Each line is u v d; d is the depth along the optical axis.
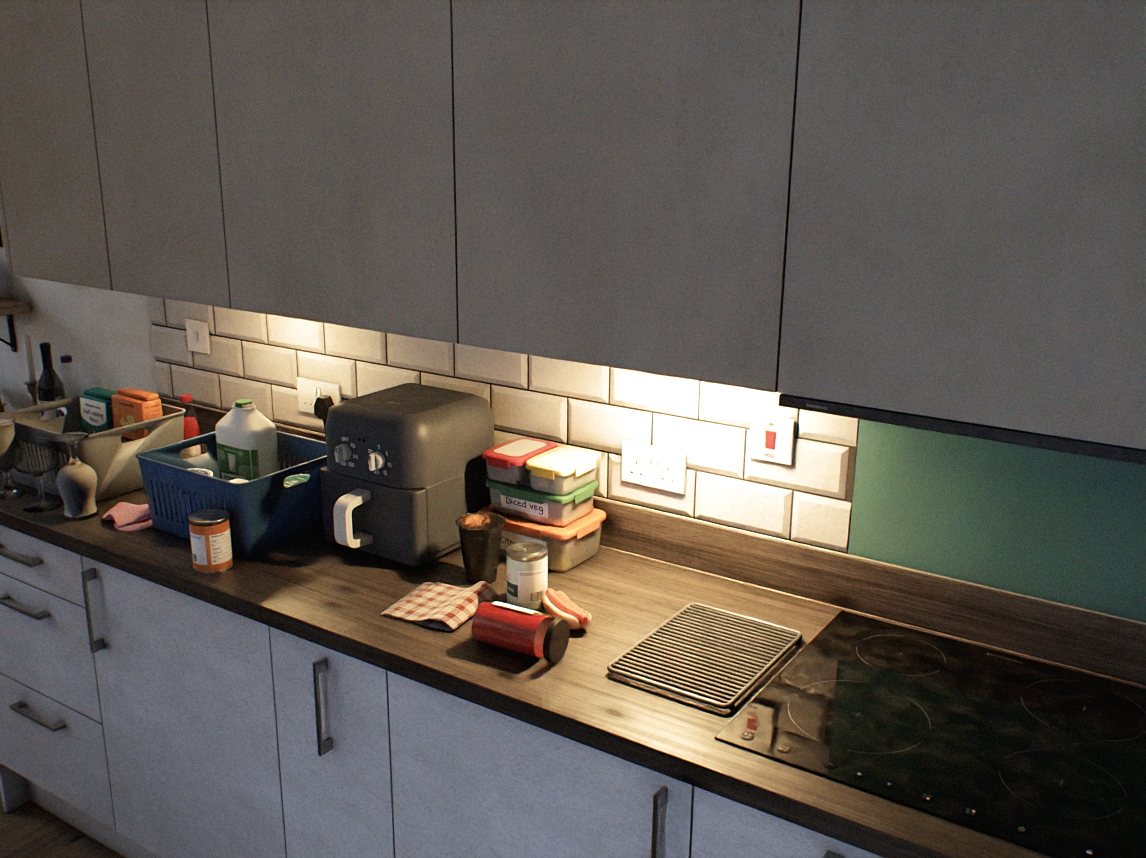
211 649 2.188
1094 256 1.321
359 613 1.997
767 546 2.090
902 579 1.952
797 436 2.020
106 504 2.537
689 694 1.699
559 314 1.783
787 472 2.042
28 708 2.688
